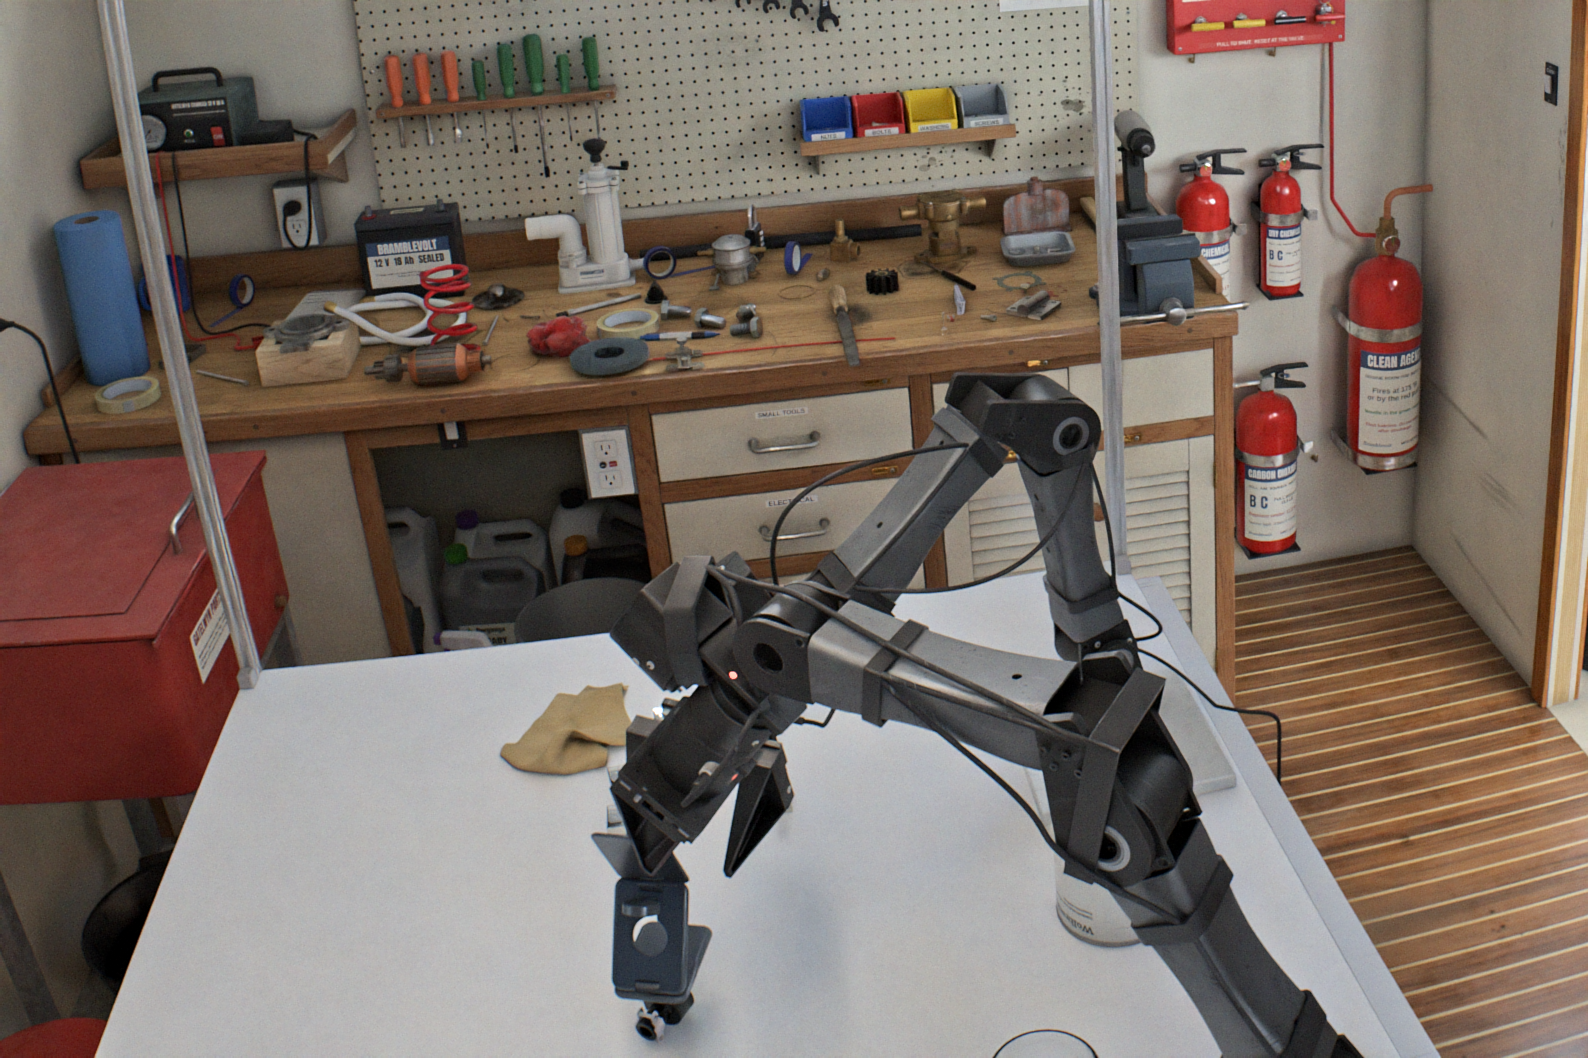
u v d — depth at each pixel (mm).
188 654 1690
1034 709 899
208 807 1374
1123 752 934
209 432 2160
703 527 2433
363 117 2706
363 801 1405
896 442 2485
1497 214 2947
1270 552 3228
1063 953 1241
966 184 3030
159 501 1894
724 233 2909
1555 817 2542
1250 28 3044
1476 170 3024
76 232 2196
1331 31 3089
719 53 2828
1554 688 2851
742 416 2409
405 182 2728
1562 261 2681
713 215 2896
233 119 2475
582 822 1397
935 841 1385
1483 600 3120
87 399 2205
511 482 2913
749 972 1212
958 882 1329
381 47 2666
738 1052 1124
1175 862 925
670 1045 1127
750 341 2466
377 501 2286
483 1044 1113
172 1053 1063
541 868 1329
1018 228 2963
